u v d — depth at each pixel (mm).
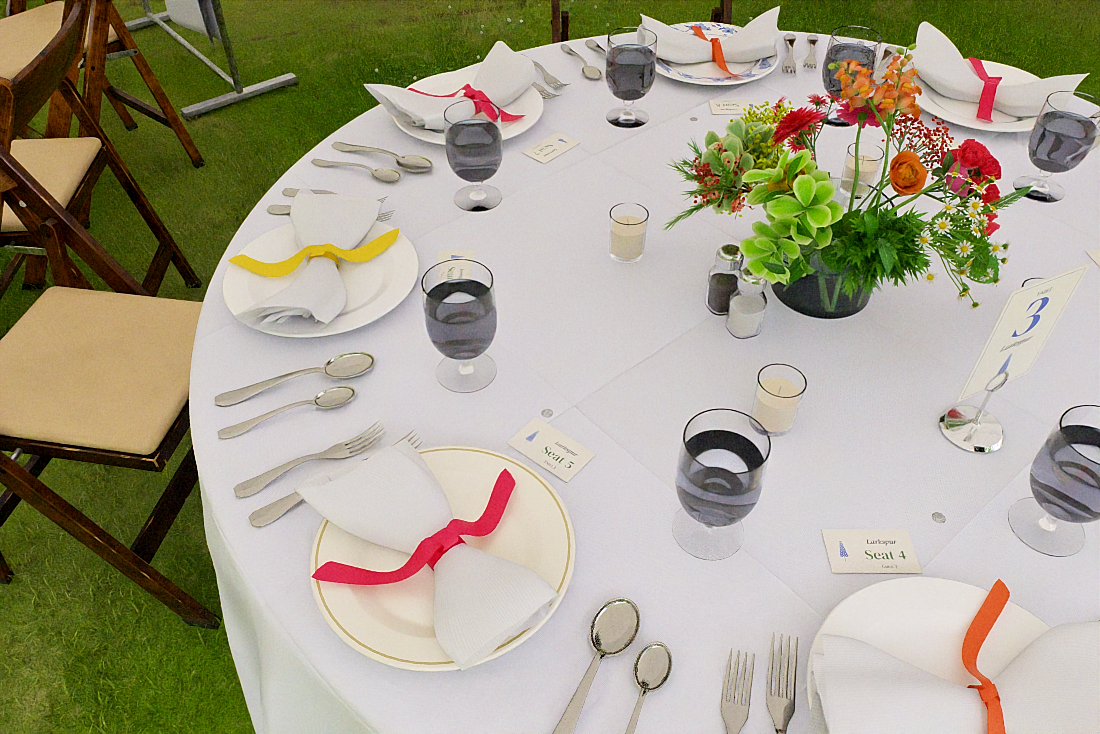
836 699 687
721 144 1001
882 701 690
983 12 3588
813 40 1656
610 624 798
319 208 1177
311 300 1043
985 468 927
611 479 919
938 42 1507
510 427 972
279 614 811
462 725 734
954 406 982
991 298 1124
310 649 785
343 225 1171
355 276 1151
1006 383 1016
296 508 894
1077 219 1247
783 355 1051
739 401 998
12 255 2456
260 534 872
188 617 1618
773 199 917
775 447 949
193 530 1792
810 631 794
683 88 1533
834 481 916
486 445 953
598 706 745
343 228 1170
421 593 815
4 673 1574
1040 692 707
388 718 740
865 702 687
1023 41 3393
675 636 791
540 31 3467
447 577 798
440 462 911
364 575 816
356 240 1171
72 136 2919
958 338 1071
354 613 788
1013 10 3600
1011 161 1357
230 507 896
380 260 1173
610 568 842
